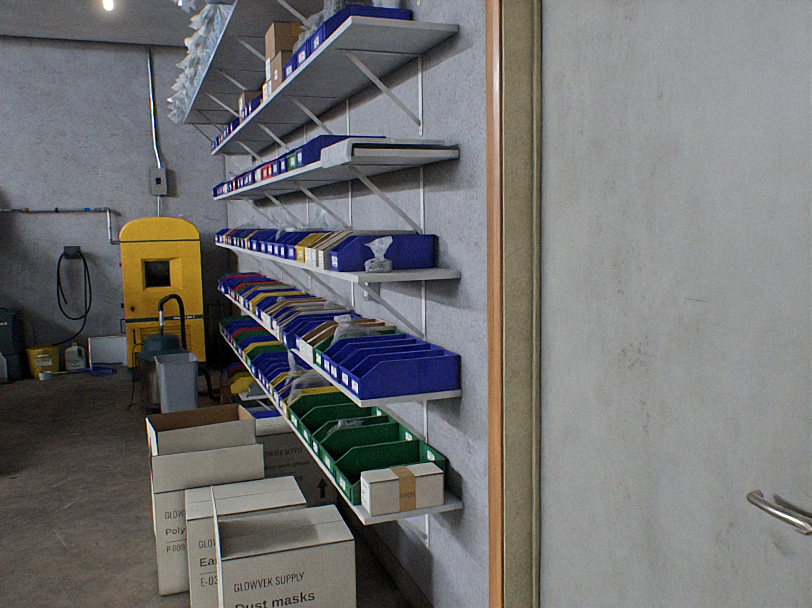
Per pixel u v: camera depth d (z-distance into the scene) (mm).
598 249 1549
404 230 2267
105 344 6852
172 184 6948
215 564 2395
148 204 6890
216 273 7176
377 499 1979
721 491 1253
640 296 1427
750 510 1194
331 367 2201
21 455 4286
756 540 1185
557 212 1693
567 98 1627
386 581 2714
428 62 2127
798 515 1034
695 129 1262
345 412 2801
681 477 1346
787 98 1081
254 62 4128
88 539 3125
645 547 1457
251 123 3636
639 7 1381
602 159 1518
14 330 6319
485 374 1887
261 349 4148
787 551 1128
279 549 2122
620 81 1448
